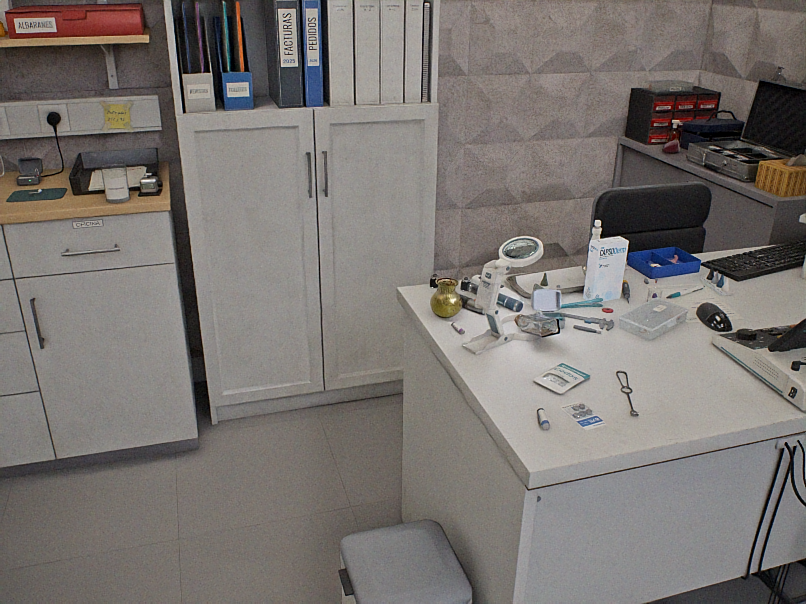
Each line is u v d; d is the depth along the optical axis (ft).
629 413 4.353
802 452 4.777
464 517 5.099
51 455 7.262
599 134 9.370
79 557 6.460
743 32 8.569
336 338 8.296
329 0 6.864
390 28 7.132
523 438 4.116
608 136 9.437
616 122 9.288
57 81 7.277
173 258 6.802
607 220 6.373
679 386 4.636
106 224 6.493
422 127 7.566
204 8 7.311
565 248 9.910
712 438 4.155
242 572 6.342
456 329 5.292
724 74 9.017
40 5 6.780
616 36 8.780
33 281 6.508
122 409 7.283
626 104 9.190
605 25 8.743
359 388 8.815
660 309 5.433
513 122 8.860
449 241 9.310
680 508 4.772
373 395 8.917
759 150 7.929
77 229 6.436
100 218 6.456
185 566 6.393
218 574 6.316
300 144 7.254
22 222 6.240
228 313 7.802
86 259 6.568
